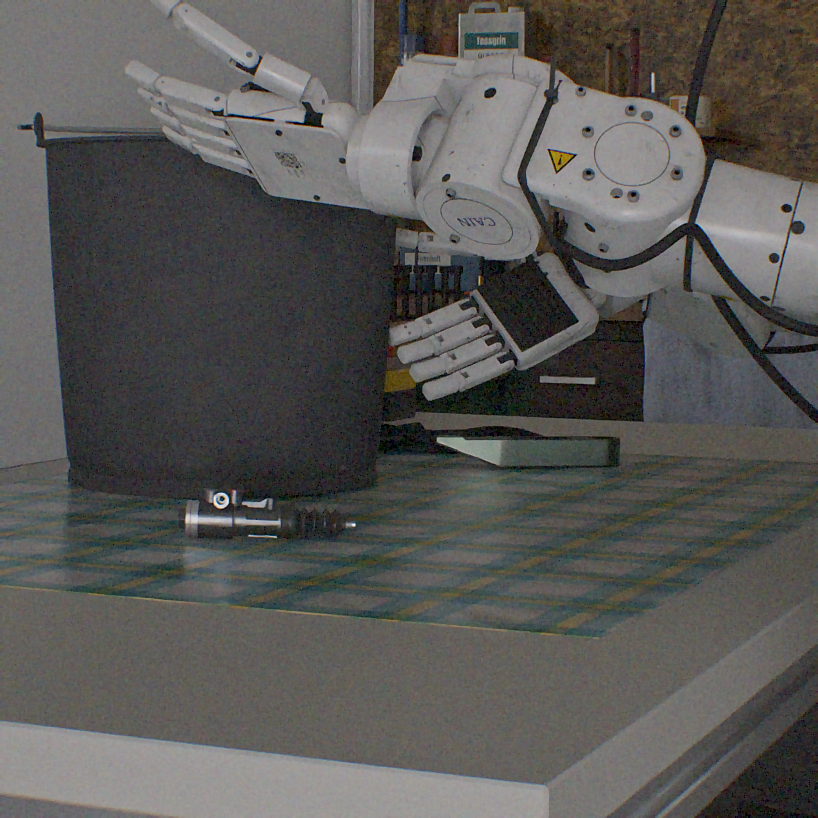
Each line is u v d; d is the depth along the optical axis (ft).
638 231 3.788
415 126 3.987
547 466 5.875
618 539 4.468
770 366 4.042
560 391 15.248
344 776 2.543
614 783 2.687
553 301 5.779
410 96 4.055
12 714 2.780
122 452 5.131
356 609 3.590
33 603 3.629
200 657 3.177
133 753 2.660
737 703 3.285
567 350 15.207
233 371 5.042
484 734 2.698
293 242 5.043
